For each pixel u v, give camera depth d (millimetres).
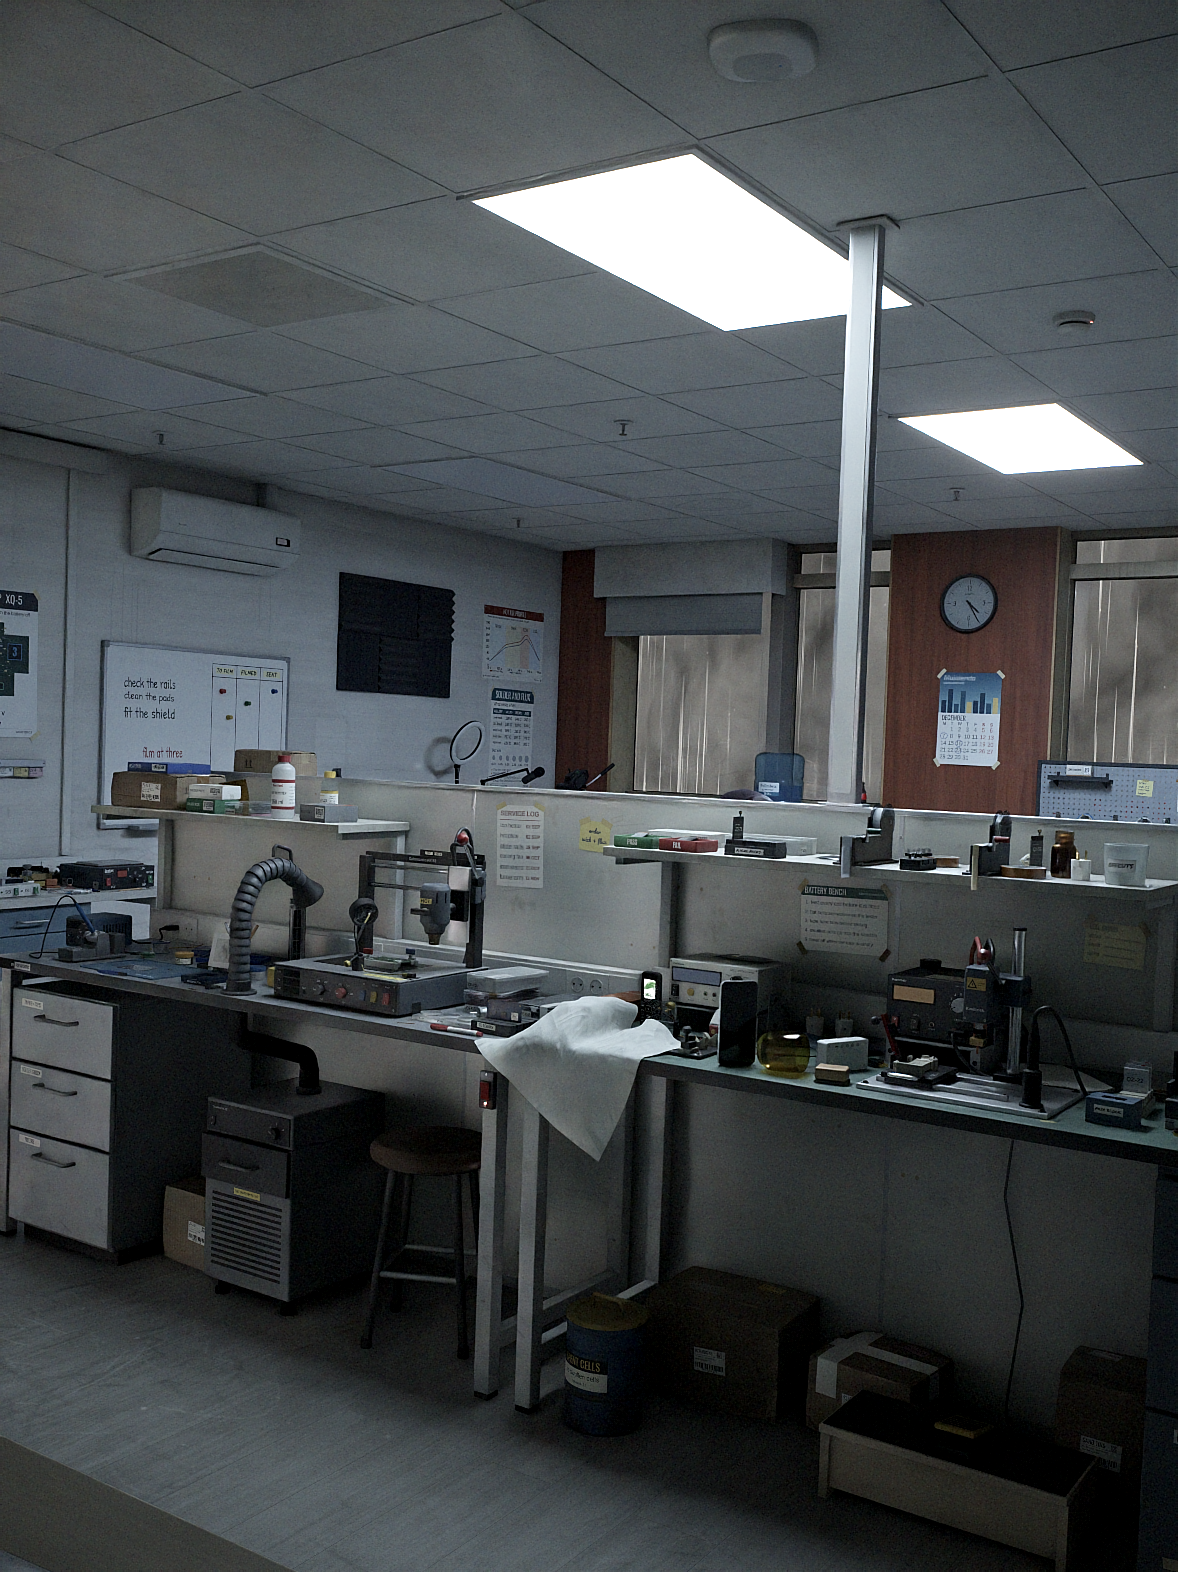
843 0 2384
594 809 3791
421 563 8246
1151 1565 2493
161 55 2664
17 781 6215
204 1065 4204
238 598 7163
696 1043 3063
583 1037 3150
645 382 4936
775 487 6820
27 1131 4154
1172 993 3004
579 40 2551
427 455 6345
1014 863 3200
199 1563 329
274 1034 4426
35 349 4751
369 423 5722
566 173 3135
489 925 3980
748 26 2463
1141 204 3209
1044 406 5039
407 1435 3093
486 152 3052
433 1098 4093
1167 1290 2473
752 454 6077
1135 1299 3072
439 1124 4083
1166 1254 2473
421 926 4109
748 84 2697
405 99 2812
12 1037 4170
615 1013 3270
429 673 8313
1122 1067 3028
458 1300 3493
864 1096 2750
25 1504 351
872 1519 2820
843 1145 3426
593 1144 3065
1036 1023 2666
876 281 3355
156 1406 3185
